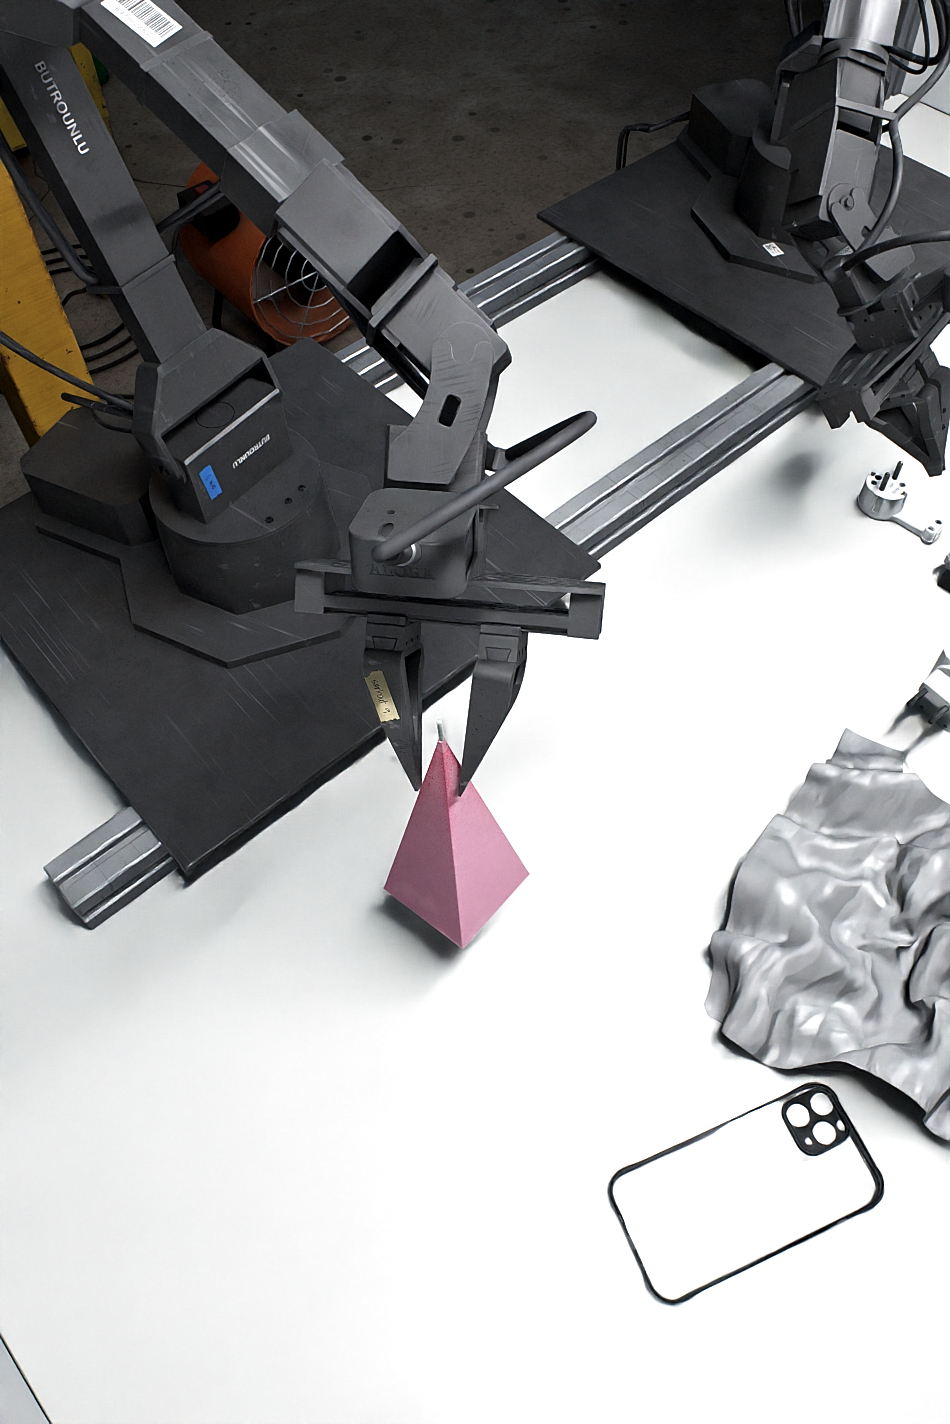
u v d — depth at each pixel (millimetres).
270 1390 550
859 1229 588
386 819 739
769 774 752
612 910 698
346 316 2100
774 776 751
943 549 865
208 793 700
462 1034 655
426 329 475
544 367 999
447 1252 587
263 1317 570
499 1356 558
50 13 458
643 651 814
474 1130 623
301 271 1931
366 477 846
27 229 981
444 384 474
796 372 923
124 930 697
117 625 780
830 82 673
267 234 488
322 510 755
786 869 679
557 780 753
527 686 798
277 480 744
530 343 1019
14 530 836
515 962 680
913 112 1255
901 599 837
